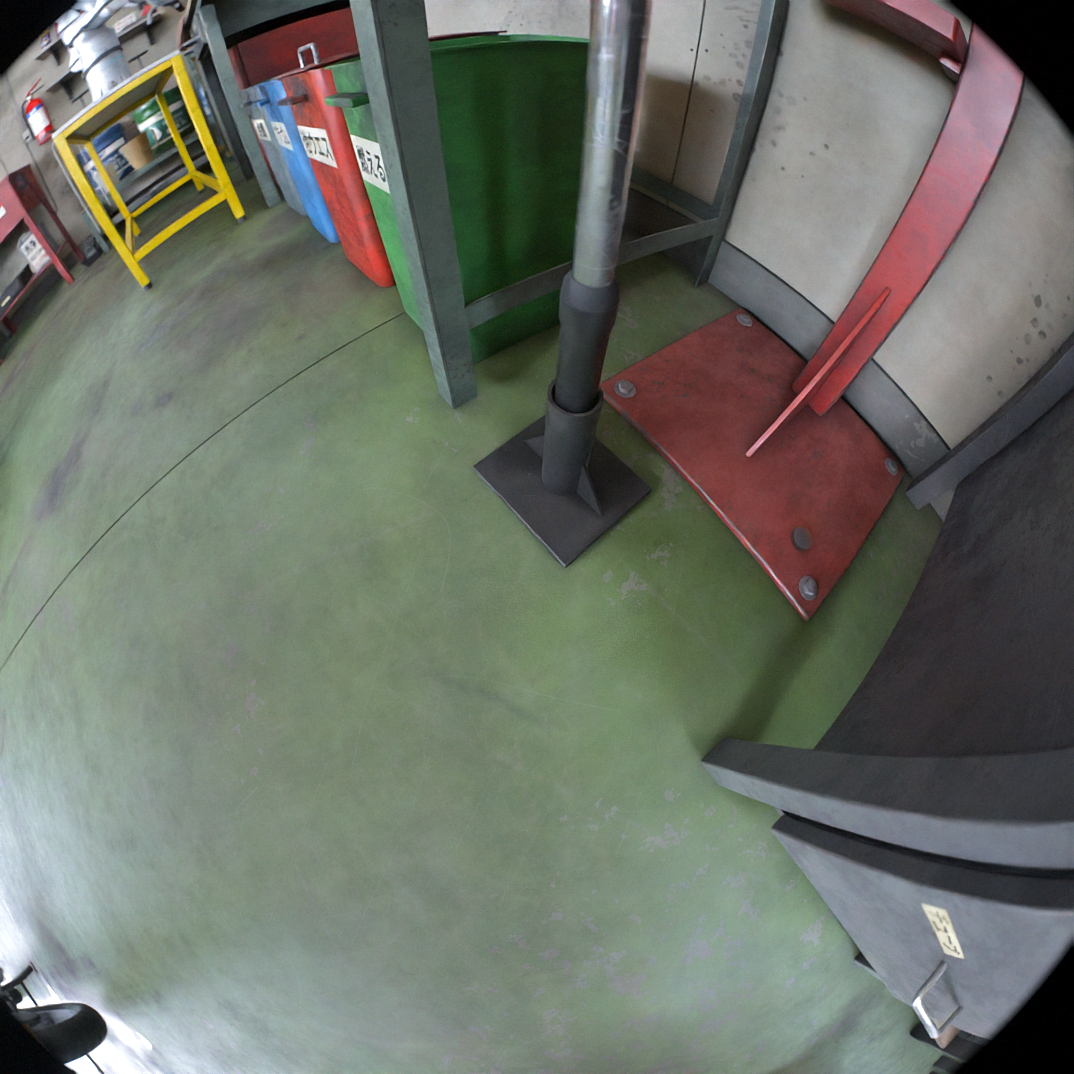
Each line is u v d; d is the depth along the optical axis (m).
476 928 0.323
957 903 0.061
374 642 0.442
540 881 0.345
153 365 0.652
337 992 0.276
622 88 0.115
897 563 0.454
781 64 0.232
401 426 0.545
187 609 0.457
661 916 0.320
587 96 0.127
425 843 0.362
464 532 0.487
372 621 0.451
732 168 0.420
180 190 1.284
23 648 0.423
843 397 0.561
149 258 0.917
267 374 0.601
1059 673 0.081
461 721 0.411
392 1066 0.223
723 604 0.447
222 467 0.536
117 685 0.414
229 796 0.371
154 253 0.927
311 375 0.592
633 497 0.489
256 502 0.511
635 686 0.419
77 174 0.348
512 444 0.520
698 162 0.489
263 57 0.475
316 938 0.308
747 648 0.427
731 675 0.417
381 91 0.179
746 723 0.396
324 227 0.710
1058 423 0.166
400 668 0.432
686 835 0.355
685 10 0.238
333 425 0.552
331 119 0.344
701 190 0.530
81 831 0.314
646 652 0.431
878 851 0.138
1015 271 0.165
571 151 0.337
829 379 0.476
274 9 0.329
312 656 0.437
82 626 0.445
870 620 0.428
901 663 0.269
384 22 0.121
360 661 0.435
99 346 0.731
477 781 0.388
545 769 0.391
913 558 0.455
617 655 0.432
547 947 0.312
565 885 0.342
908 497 0.492
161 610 0.457
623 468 0.504
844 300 0.454
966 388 0.337
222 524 0.501
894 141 0.202
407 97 0.188
